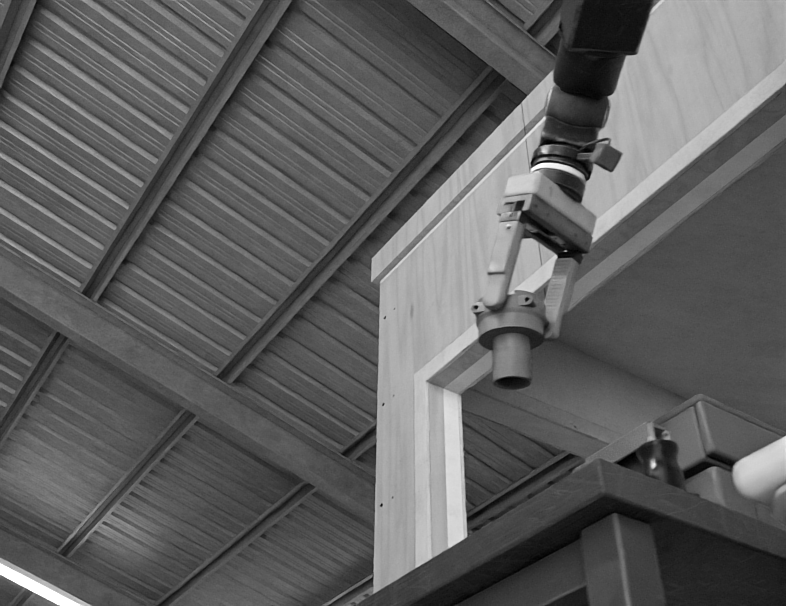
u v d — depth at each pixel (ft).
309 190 14.985
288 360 17.707
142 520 22.834
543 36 12.070
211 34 13.388
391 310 8.750
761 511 2.853
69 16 13.718
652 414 10.153
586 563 2.304
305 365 17.708
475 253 7.763
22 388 19.897
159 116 14.565
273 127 14.326
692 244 8.716
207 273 16.637
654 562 2.268
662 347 9.962
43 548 24.384
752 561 2.511
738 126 5.550
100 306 17.441
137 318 17.986
